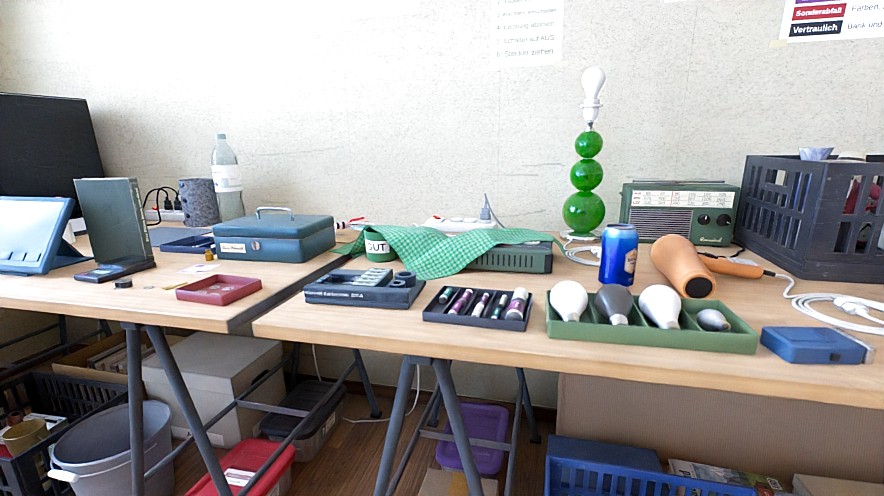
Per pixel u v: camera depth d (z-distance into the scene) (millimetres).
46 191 1456
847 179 769
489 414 1388
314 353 1617
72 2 1570
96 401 1477
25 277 932
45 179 1451
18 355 1942
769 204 968
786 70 1093
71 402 1553
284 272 937
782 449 1247
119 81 1614
